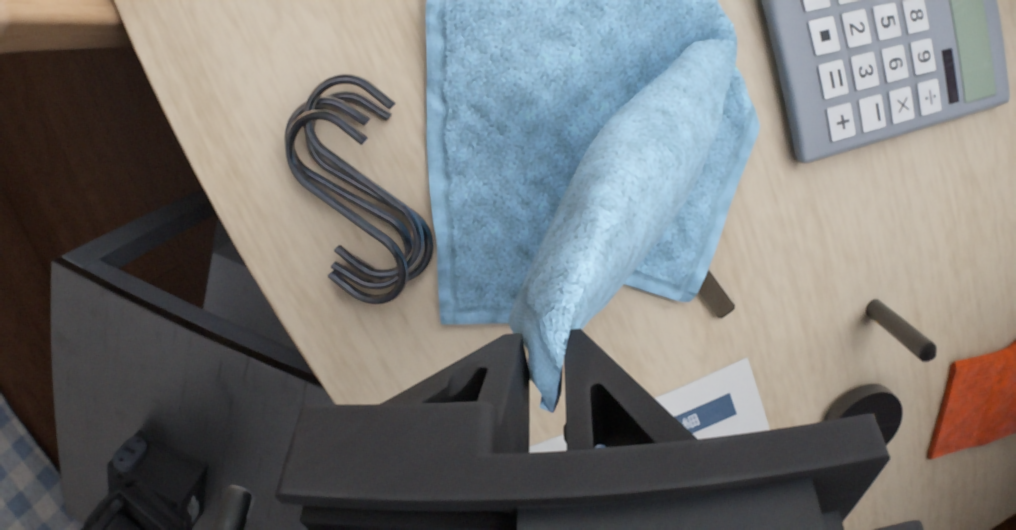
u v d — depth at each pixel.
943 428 0.318
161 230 0.661
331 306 0.303
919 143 0.268
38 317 1.022
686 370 0.311
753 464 0.067
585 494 0.068
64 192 1.030
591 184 0.154
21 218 1.050
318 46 0.261
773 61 0.259
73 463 0.571
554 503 0.070
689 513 0.066
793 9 0.239
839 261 0.290
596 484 0.069
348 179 0.276
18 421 0.817
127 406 0.535
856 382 0.314
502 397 0.096
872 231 0.284
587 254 0.131
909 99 0.248
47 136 0.990
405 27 0.258
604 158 0.165
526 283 0.151
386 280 0.288
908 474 0.339
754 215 0.283
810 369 0.311
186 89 0.267
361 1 0.254
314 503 0.074
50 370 1.002
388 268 0.295
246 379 0.516
